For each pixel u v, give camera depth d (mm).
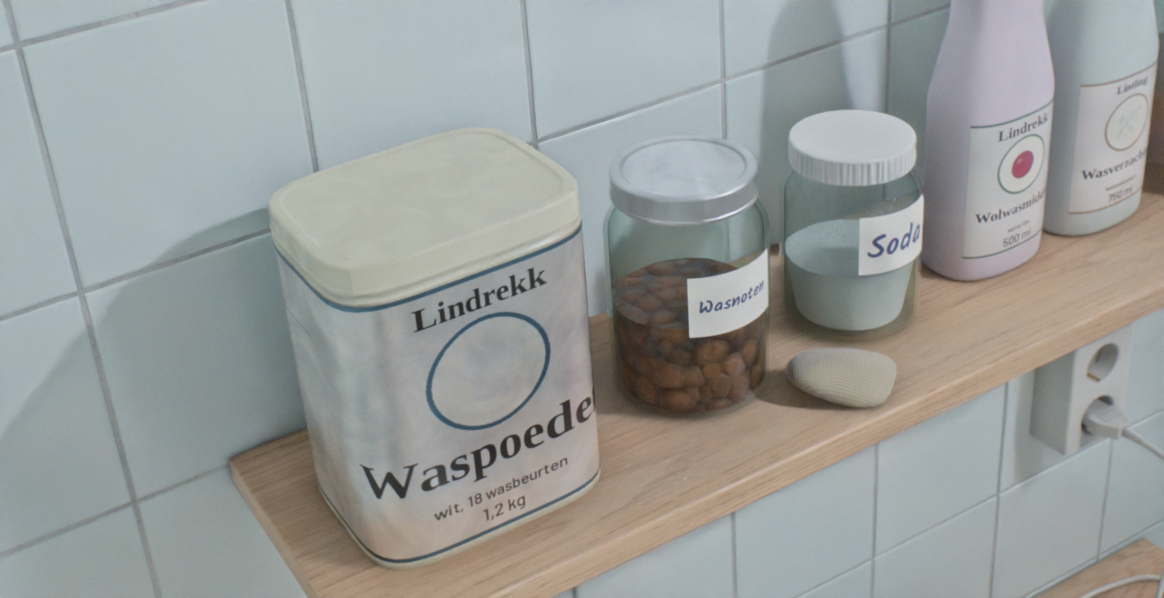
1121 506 1413
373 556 782
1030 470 1315
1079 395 1237
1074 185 988
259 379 879
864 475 1200
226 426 880
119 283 812
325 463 807
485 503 778
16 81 743
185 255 827
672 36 937
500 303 733
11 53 737
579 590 1084
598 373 921
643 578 1113
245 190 829
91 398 829
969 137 922
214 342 855
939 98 929
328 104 834
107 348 822
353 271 693
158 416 854
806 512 1181
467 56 868
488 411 756
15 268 779
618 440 856
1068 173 986
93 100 766
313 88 826
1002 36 901
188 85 789
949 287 967
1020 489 1318
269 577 938
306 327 756
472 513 776
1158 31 1176
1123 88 962
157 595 902
